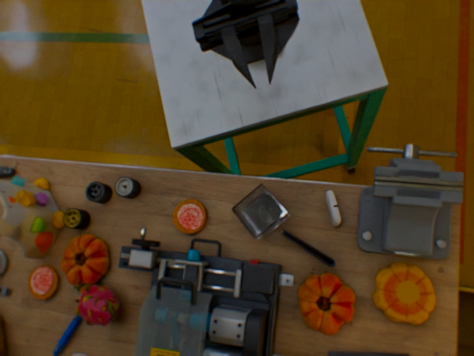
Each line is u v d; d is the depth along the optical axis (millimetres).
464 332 1511
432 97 1694
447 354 756
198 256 783
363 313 795
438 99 1688
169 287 818
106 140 1932
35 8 2150
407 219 736
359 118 1060
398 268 762
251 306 783
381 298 756
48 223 912
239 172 1570
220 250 848
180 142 899
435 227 786
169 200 909
